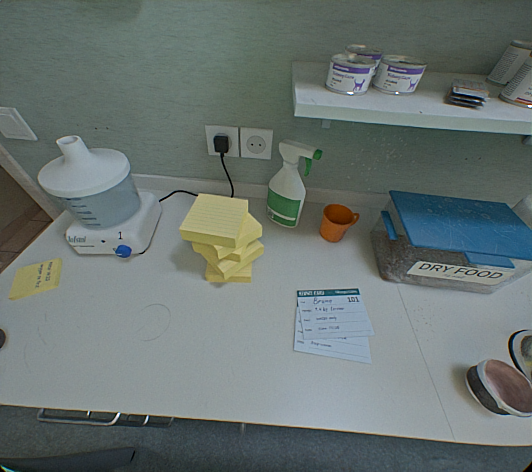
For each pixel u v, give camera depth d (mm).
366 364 418
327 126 546
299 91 325
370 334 451
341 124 552
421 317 485
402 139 569
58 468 567
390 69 324
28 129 607
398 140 571
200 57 469
